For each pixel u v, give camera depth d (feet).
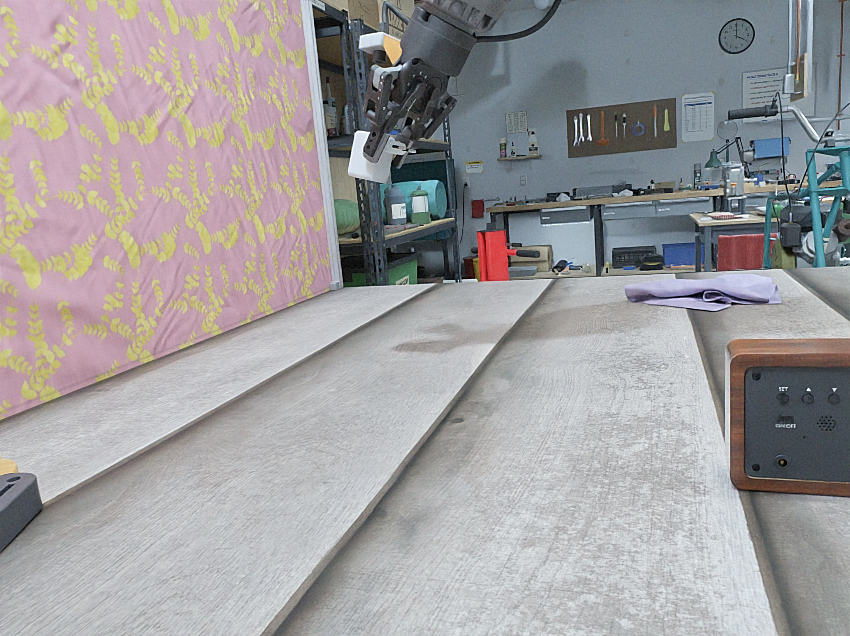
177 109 3.739
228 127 4.194
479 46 22.445
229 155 4.197
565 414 2.172
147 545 1.564
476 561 1.376
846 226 7.104
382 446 2.039
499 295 4.517
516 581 1.296
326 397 2.584
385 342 3.427
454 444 2.005
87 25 3.145
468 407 2.323
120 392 2.923
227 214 4.162
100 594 1.379
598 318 3.542
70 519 1.734
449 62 2.412
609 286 4.484
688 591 1.219
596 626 1.147
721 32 20.214
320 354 3.294
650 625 1.138
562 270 21.817
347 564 1.408
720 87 20.630
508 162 22.952
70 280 3.018
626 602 1.204
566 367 2.698
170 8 3.703
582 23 21.386
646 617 1.159
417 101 2.545
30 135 2.839
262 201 4.545
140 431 2.380
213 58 4.064
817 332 2.884
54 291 2.935
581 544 1.404
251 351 3.496
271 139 4.674
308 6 5.107
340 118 11.608
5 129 2.728
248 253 4.371
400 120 23.740
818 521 1.411
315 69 5.193
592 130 21.958
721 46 20.267
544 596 1.242
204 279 3.930
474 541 1.454
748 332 2.986
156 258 3.550
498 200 23.300
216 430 2.319
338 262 5.492
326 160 5.330
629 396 2.288
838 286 3.813
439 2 2.305
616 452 1.845
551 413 2.192
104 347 3.197
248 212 4.382
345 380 2.796
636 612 1.174
